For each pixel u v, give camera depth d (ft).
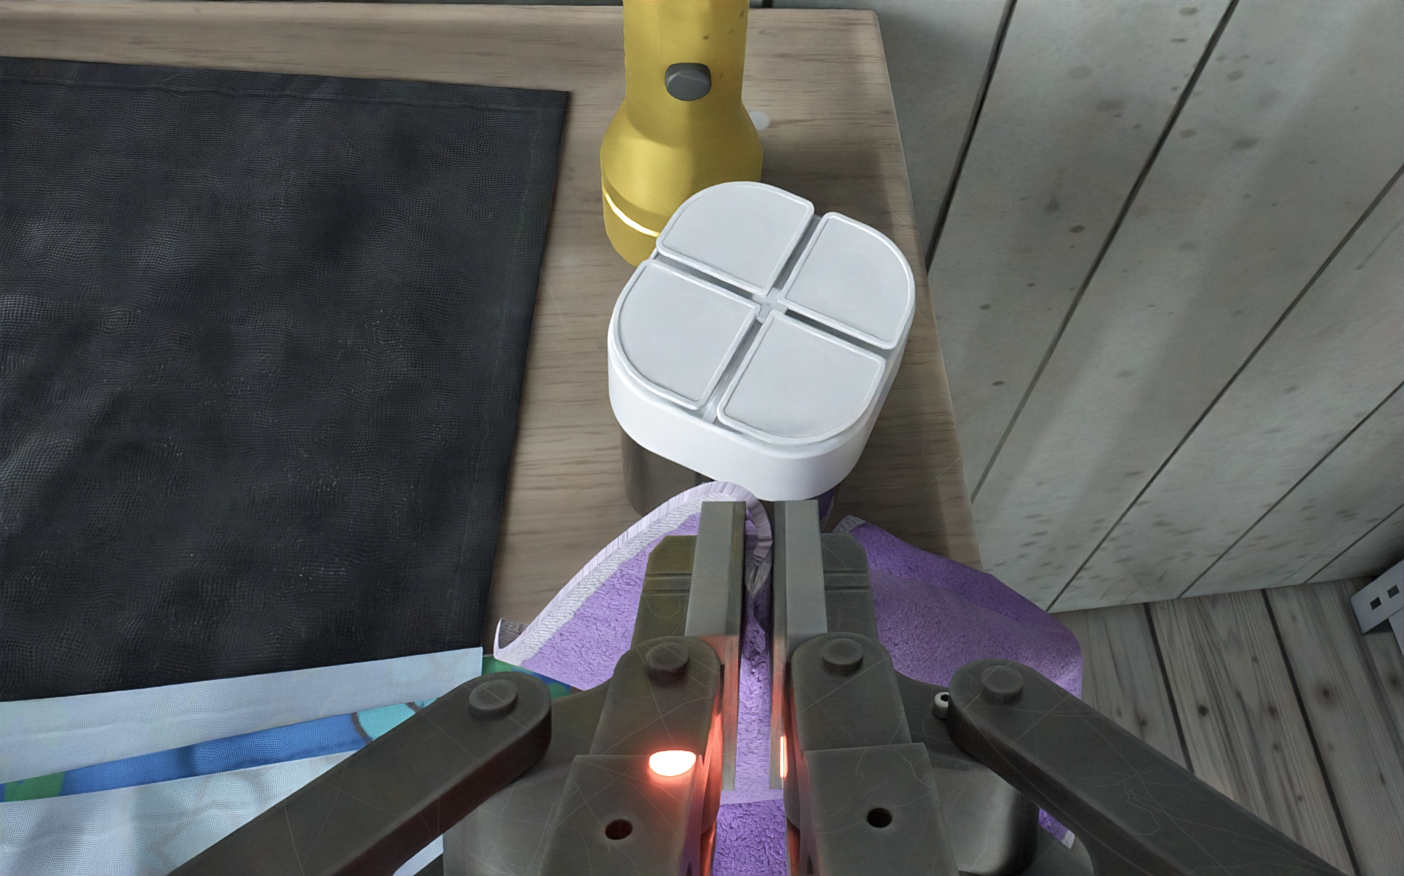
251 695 0.872
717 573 0.507
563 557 0.994
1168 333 2.403
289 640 0.913
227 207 1.141
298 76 1.255
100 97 1.195
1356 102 1.856
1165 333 2.401
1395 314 2.506
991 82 1.672
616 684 0.425
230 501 0.970
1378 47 1.752
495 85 1.302
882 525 1.061
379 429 1.030
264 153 1.187
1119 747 0.407
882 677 0.437
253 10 1.308
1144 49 1.668
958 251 2.019
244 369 1.043
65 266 1.074
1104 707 3.795
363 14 1.333
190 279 1.087
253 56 1.265
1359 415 2.945
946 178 1.841
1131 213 2.012
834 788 0.358
